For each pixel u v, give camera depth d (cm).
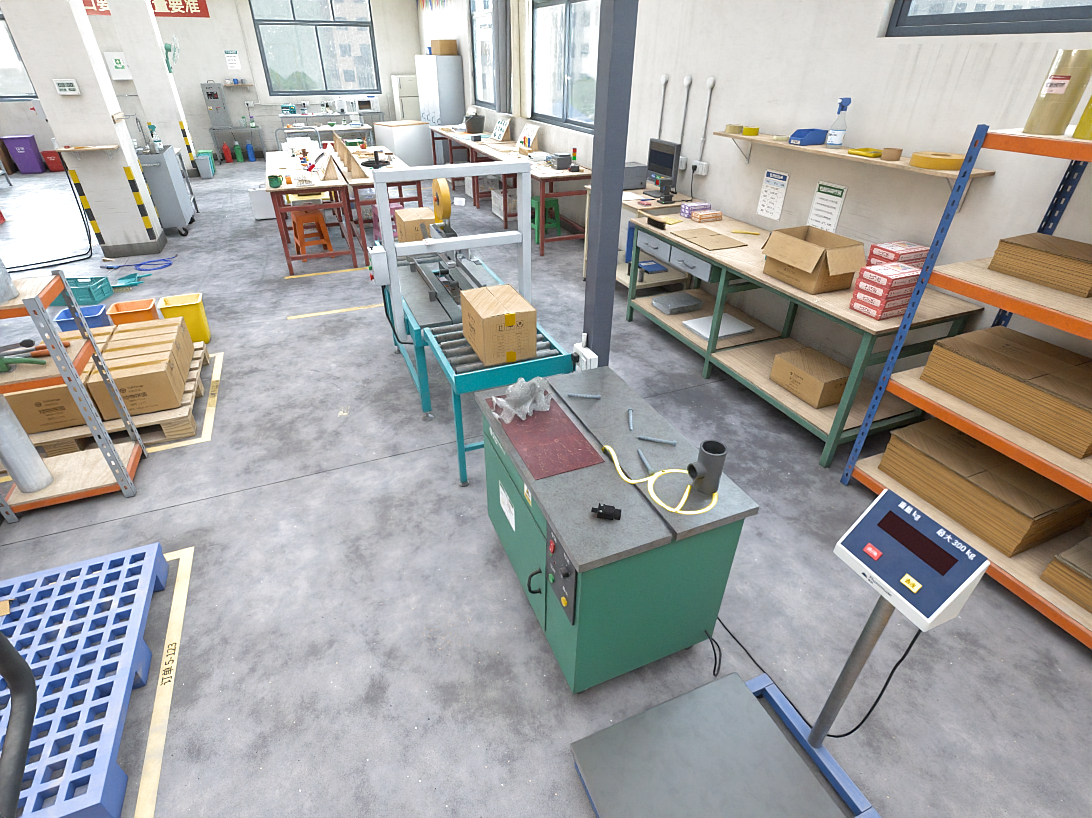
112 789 154.3
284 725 176.8
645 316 453.2
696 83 415.5
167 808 157.3
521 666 194.0
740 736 162.3
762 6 347.3
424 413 330.3
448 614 211.9
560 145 644.1
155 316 393.0
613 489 162.3
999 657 197.3
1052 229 234.3
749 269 310.4
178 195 630.3
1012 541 218.8
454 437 309.7
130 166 550.8
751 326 384.8
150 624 207.9
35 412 283.4
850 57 301.2
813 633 205.3
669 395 348.3
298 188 497.8
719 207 419.2
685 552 157.3
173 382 307.3
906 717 179.3
